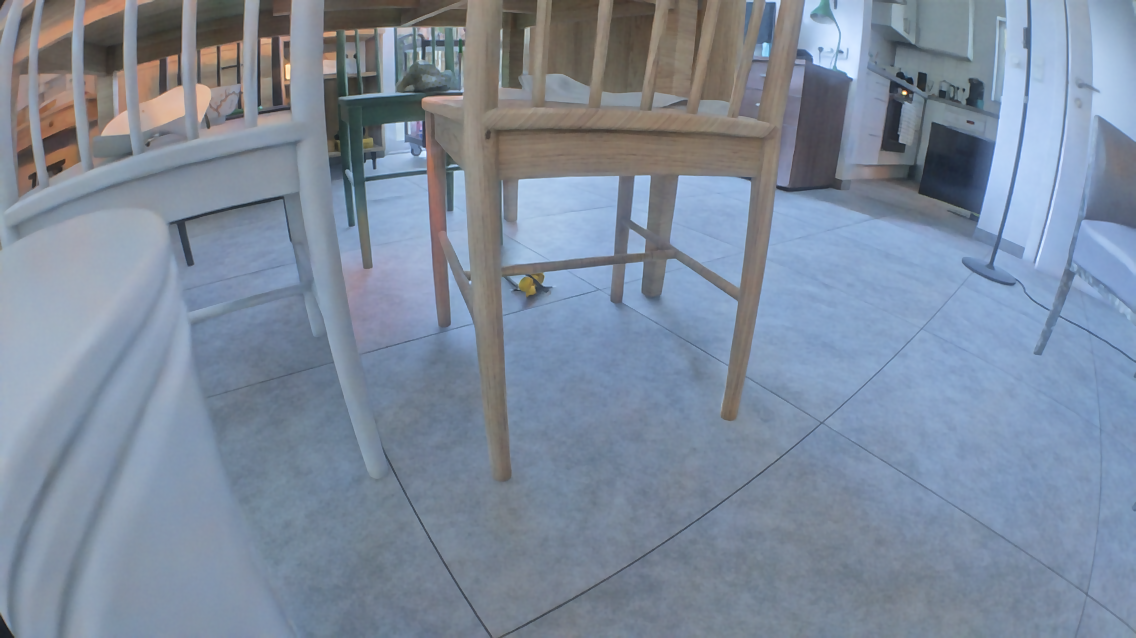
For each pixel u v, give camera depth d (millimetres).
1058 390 779
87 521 60
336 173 2421
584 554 505
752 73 2352
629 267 1291
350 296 1060
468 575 468
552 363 859
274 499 521
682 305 1098
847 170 2715
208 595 106
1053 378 828
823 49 2489
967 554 450
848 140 2585
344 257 1281
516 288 1123
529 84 606
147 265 122
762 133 545
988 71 3247
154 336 118
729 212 1911
